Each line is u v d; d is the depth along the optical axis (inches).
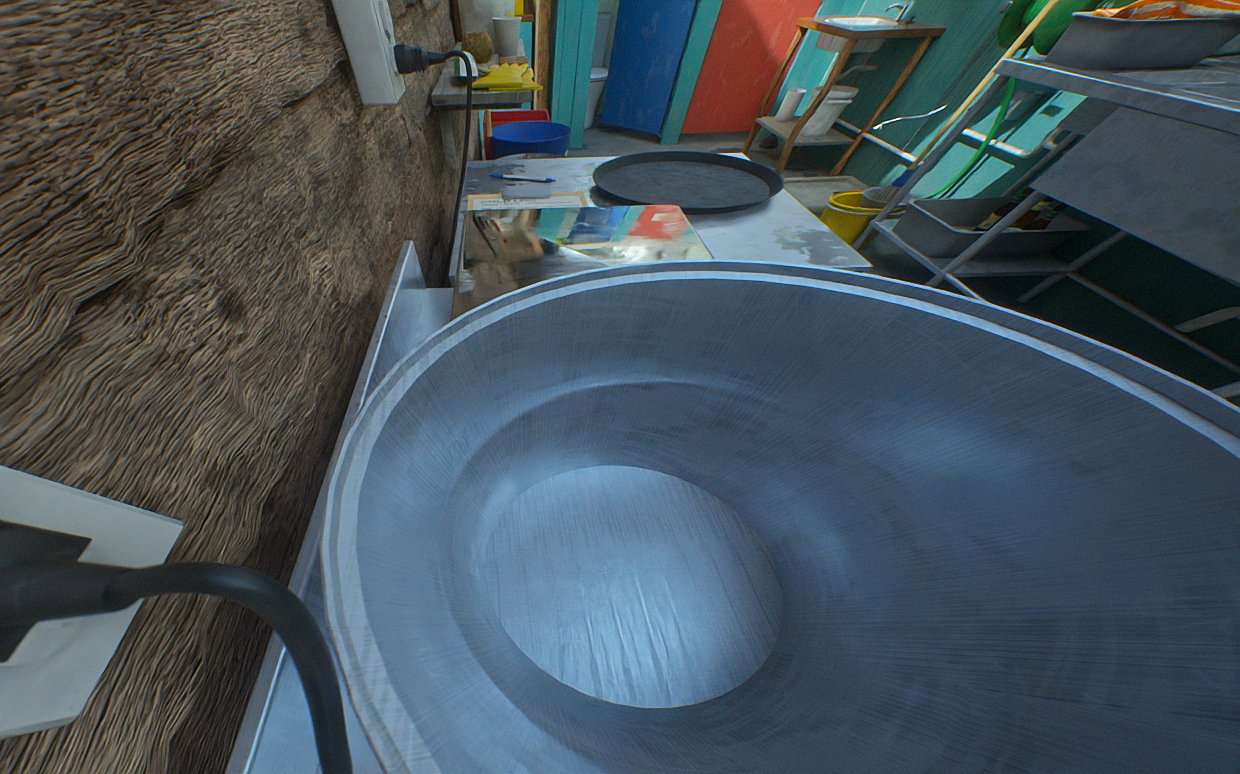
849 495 9.81
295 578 9.63
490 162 37.29
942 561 7.89
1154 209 43.14
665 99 122.92
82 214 6.60
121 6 7.61
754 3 103.26
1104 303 62.48
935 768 5.68
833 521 10.38
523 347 8.12
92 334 7.08
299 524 13.79
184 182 8.60
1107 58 49.28
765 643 11.12
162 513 8.16
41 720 4.27
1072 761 4.83
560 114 125.02
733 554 12.75
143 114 7.80
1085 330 64.64
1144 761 4.44
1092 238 63.57
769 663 10.63
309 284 14.46
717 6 103.30
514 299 7.16
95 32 7.02
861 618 9.14
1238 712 4.23
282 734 8.41
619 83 128.94
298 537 13.67
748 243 26.11
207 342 9.60
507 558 12.86
